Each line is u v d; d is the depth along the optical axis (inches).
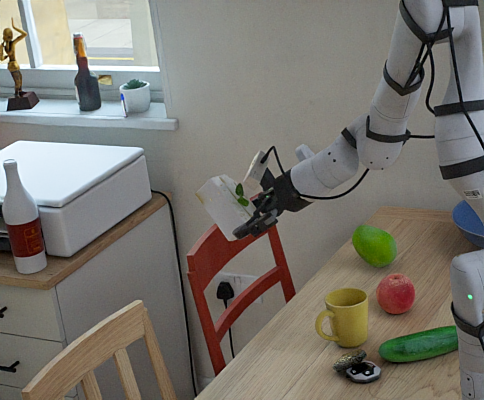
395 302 92.29
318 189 81.99
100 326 88.97
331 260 104.58
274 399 83.78
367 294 88.77
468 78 69.92
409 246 105.30
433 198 113.47
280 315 95.86
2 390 119.34
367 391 83.23
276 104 117.67
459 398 80.88
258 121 119.47
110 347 90.03
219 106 121.00
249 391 85.25
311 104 115.77
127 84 128.09
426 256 102.90
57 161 121.81
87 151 123.69
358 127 79.91
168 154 126.54
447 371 84.40
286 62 115.25
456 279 70.56
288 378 86.28
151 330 92.94
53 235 112.52
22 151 126.52
